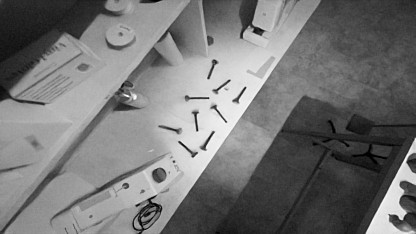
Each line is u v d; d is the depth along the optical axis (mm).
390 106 1486
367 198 495
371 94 1505
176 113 755
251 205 1371
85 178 716
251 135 1462
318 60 1565
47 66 288
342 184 1387
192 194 1391
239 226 1347
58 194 584
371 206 463
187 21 554
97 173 718
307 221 1346
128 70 362
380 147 1430
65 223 424
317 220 1346
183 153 727
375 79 1527
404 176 456
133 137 741
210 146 730
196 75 783
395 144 517
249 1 842
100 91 347
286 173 1407
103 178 714
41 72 286
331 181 1392
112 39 345
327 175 1400
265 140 1453
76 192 632
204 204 1377
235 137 1461
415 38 1586
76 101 344
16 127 247
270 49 799
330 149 1139
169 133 741
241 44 805
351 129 1446
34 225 458
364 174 1397
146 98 740
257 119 1484
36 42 295
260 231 1339
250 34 719
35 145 294
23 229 438
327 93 1513
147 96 770
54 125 302
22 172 323
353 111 1483
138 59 369
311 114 1484
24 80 284
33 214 482
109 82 350
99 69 352
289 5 689
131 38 345
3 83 284
